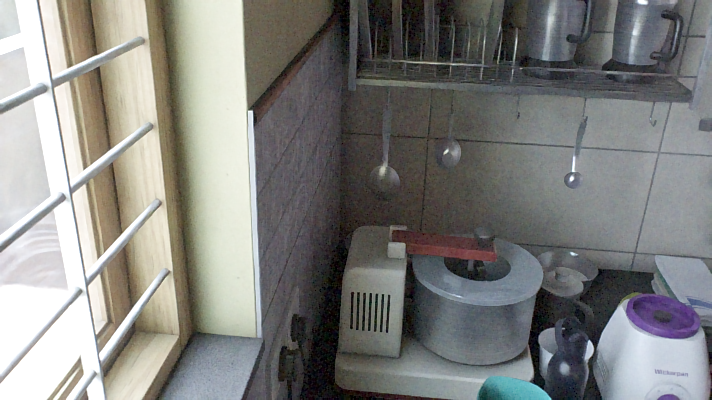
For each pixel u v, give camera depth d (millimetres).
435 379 1293
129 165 794
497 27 1461
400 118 1733
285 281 1091
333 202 1677
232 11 753
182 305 896
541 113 1686
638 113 1659
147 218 771
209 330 949
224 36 766
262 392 967
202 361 890
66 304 602
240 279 906
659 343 1247
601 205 1774
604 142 1700
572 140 1707
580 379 1180
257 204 858
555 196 1777
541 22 1426
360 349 1332
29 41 528
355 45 1405
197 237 885
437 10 1608
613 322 1356
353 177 1819
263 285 922
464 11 1602
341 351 1341
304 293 1303
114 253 692
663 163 1706
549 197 1780
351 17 1382
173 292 866
